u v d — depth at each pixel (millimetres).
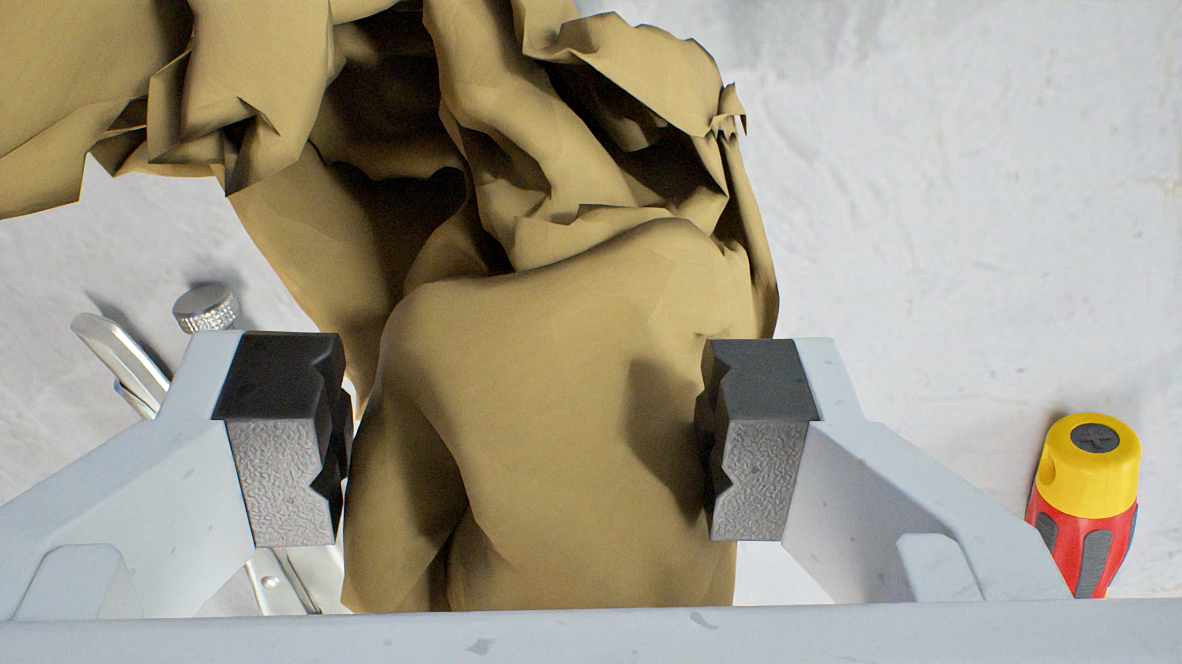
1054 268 283
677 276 132
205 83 87
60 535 81
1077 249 279
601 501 104
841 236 276
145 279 285
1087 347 301
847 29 239
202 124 86
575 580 101
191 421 94
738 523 111
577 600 101
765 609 72
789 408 103
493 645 67
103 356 286
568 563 101
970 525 90
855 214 272
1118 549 317
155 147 86
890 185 266
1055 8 236
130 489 87
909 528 94
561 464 104
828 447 100
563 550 101
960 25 239
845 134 257
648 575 105
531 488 102
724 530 112
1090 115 253
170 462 90
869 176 264
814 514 106
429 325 114
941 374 308
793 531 110
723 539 113
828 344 113
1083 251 279
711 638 69
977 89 249
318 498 103
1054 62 245
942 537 89
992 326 296
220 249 279
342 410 114
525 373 109
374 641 67
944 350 302
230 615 384
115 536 87
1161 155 261
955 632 71
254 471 100
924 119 254
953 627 71
